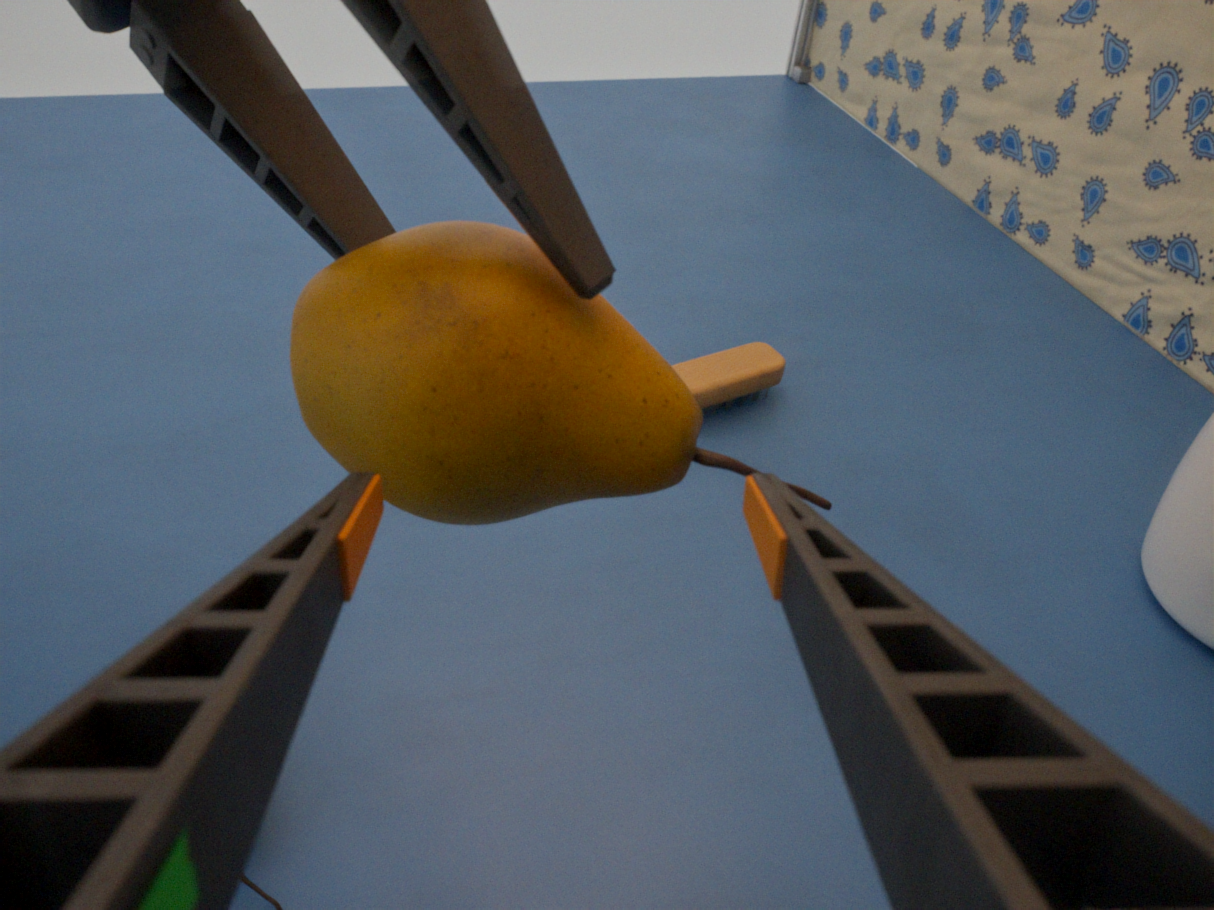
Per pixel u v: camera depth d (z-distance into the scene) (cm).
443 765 43.3
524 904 38.8
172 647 9.8
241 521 54.2
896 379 71.0
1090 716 48.4
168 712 8.8
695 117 109.8
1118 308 80.5
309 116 21.2
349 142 96.4
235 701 8.7
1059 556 57.5
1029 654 51.3
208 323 69.3
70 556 51.1
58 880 7.7
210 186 86.3
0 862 7.6
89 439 58.5
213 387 63.5
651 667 48.6
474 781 42.9
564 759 44.1
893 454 63.9
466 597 51.2
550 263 17.0
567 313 16.6
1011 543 58.0
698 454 18.5
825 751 45.6
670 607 51.8
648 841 41.3
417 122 101.9
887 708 8.9
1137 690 50.0
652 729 45.7
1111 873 8.0
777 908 39.5
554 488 17.5
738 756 45.0
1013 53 87.7
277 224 81.8
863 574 11.8
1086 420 68.8
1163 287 75.9
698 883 40.1
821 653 11.1
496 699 46.3
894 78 105.4
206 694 8.8
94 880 6.5
